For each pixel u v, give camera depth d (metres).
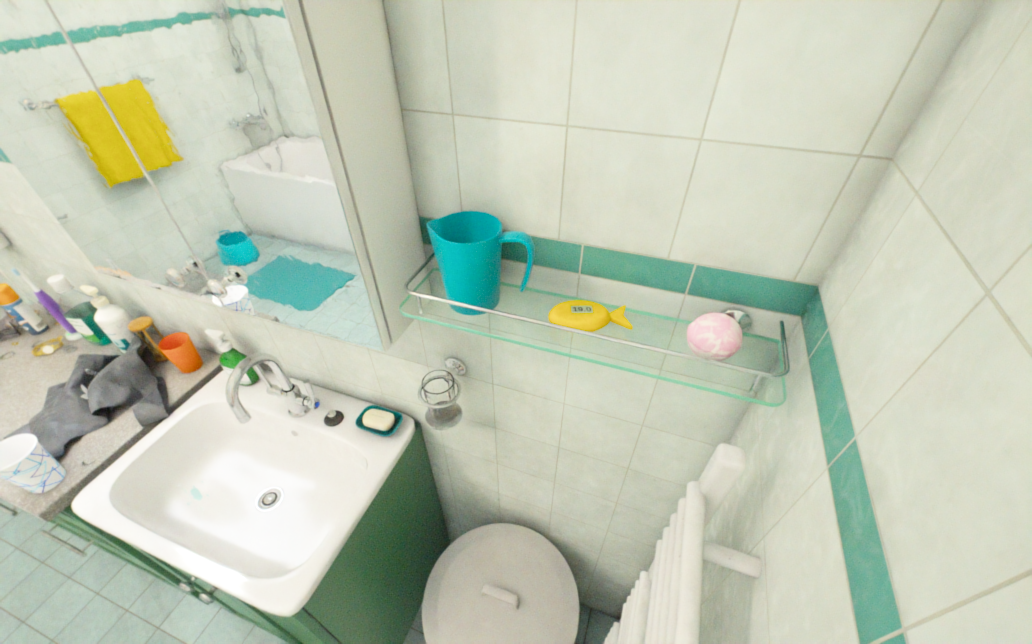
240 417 0.915
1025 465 0.214
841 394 0.407
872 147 0.422
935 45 0.364
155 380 1.148
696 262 0.561
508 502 1.204
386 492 1.003
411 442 1.067
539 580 1.096
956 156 0.326
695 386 0.520
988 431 0.239
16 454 0.922
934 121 0.366
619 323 0.586
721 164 0.478
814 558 0.383
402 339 0.893
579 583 1.399
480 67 0.502
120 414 1.087
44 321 1.362
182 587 0.918
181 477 1.084
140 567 1.427
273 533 1.002
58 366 1.215
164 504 1.039
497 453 1.053
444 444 1.119
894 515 0.297
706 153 0.477
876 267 0.401
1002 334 0.246
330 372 1.088
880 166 0.430
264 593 0.784
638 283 0.612
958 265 0.295
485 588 1.052
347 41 0.457
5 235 1.246
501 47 0.481
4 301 1.222
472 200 0.621
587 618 1.488
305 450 1.123
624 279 0.616
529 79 0.492
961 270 0.291
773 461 0.529
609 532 1.109
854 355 0.401
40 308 1.412
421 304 0.616
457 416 0.879
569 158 0.533
